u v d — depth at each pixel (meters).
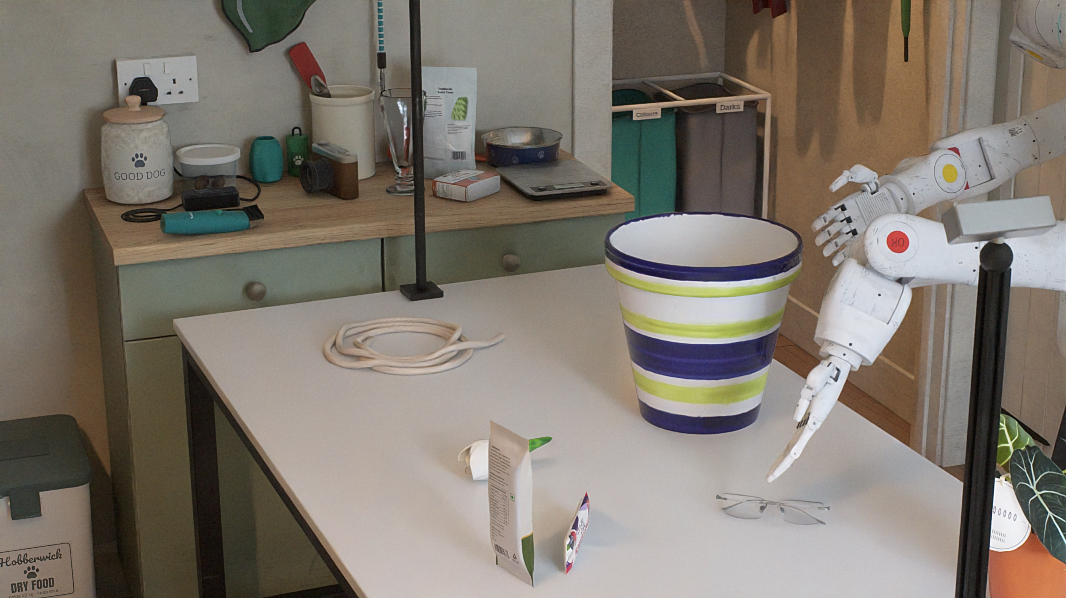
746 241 2.785
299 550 3.523
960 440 4.433
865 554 2.322
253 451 2.753
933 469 2.564
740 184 5.255
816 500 2.472
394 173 3.679
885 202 2.835
